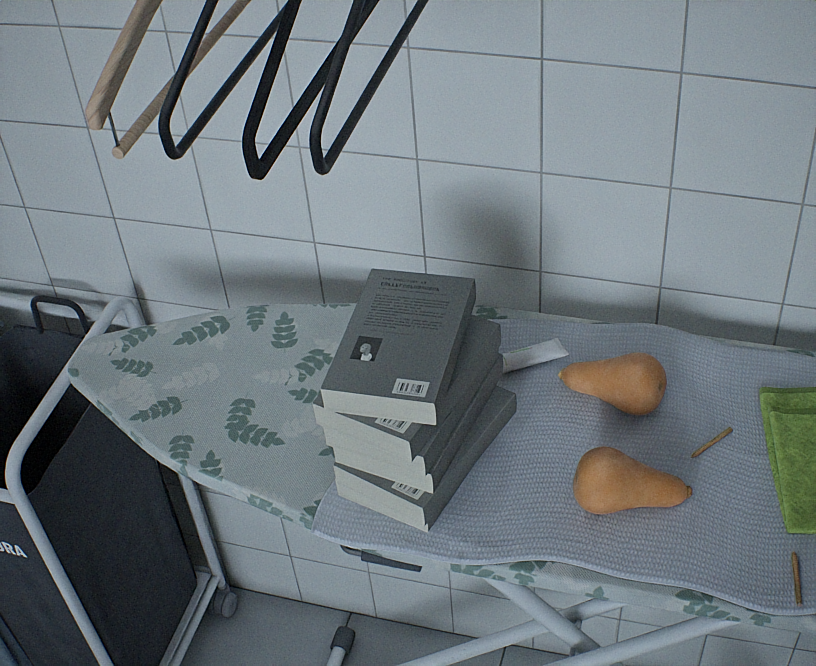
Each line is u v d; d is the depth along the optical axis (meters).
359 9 0.825
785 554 1.077
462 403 1.109
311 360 1.324
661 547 1.094
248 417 1.262
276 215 1.449
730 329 1.371
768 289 1.313
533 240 1.362
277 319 1.381
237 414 1.267
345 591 2.044
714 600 1.046
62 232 1.585
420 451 1.052
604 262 1.355
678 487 1.113
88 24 1.317
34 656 1.799
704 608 1.049
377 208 1.395
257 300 1.570
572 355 1.302
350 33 0.815
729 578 1.062
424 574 1.932
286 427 1.248
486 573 1.104
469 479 1.176
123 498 1.687
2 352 1.666
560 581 1.081
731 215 1.257
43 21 1.331
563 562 1.091
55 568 1.471
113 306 1.539
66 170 1.497
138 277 1.606
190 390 1.299
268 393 1.288
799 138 1.164
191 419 1.265
